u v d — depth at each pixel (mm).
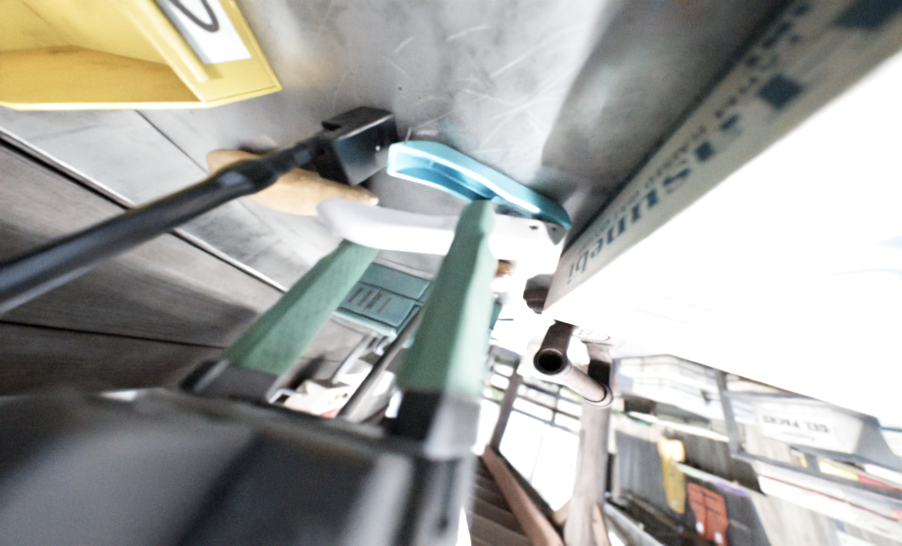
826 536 2087
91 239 67
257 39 130
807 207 53
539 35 91
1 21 154
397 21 102
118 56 167
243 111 183
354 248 117
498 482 3123
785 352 106
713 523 2640
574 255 154
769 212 57
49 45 171
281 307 88
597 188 139
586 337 277
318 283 97
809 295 74
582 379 216
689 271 82
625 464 4046
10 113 181
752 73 64
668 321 116
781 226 59
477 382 55
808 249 61
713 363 141
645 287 99
